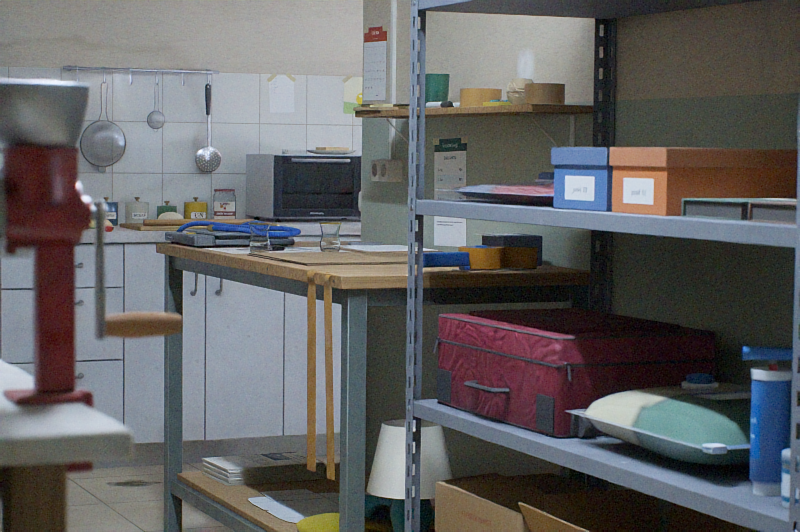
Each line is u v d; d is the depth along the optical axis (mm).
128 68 7186
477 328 3948
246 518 4927
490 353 3895
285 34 7469
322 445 7092
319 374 6993
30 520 1842
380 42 5597
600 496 3800
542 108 4345
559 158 3592
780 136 3719
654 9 4022
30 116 1958
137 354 6710
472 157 5025
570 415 3654
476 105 4716
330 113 7567
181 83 7267
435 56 5235
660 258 4145
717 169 3274
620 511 3810
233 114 7405
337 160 7134
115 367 6681
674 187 3246
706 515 3697
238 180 7431
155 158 7291
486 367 3913
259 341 6890
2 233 1978
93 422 1889
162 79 7282
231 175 7418
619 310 4315
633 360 3705
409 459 4178
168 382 5487
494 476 4151
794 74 3673
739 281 3860
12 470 1834
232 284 6835
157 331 2086
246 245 5399
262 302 6885
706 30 3960
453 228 5141
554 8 4026
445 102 4840
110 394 6681
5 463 1799
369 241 5702
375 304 4198
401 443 4305
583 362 3658
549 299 4371
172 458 5506
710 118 3951
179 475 5491
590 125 4427
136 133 7255
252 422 6900
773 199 3172
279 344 6922
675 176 3245
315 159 7099
